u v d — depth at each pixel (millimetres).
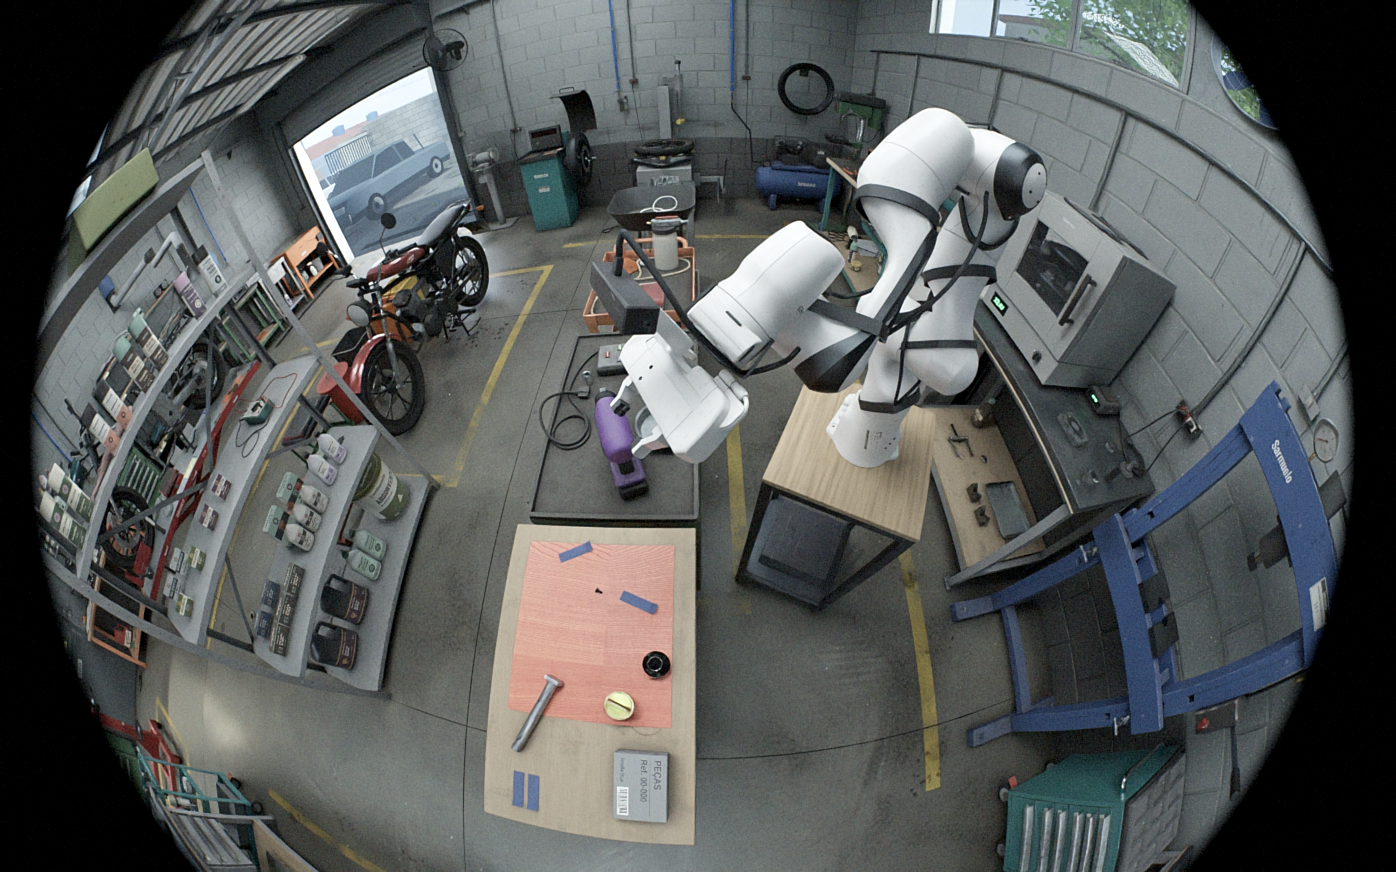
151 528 806
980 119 1340
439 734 1101
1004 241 404
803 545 1380
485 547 1651
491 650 1361
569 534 780
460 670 1293
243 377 1795
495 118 3066
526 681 593
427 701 1185
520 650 629
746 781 1053
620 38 2488
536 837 873
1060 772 643
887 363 646
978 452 1653
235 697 853
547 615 674
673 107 3184
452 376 2378
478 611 1463
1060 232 763
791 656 1348
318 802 681
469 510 1769
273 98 1500
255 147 1942
